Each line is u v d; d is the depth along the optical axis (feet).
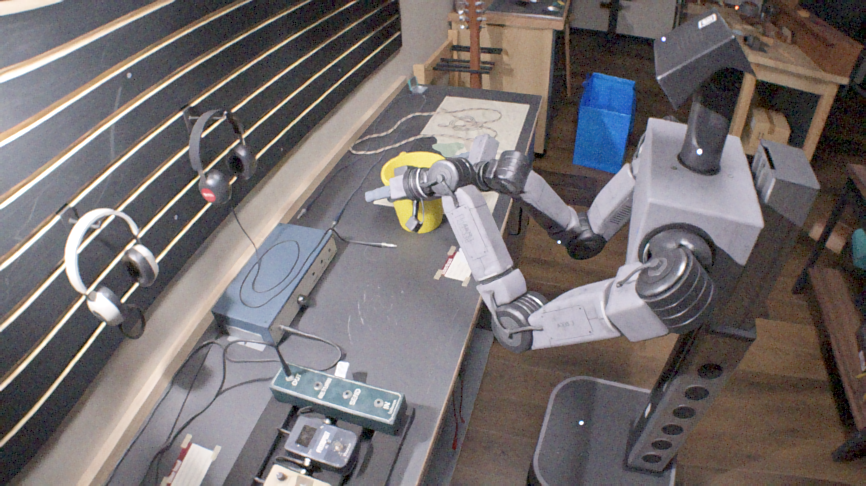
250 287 3.468
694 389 3.243
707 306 2.032
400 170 3.254
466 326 3.459
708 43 1.869
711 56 1.836
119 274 2.602
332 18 4.555
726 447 5.066
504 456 5.296
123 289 2.647
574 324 2.576
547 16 8.066
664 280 2.042
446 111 5.948
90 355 2.399
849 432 4.923
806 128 8.329
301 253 3.738
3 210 1.771
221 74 3.218
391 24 5.974
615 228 3.716
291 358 3.273
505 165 3.206
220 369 3.191
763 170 2.243
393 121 5.889
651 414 3.863
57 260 2.117
